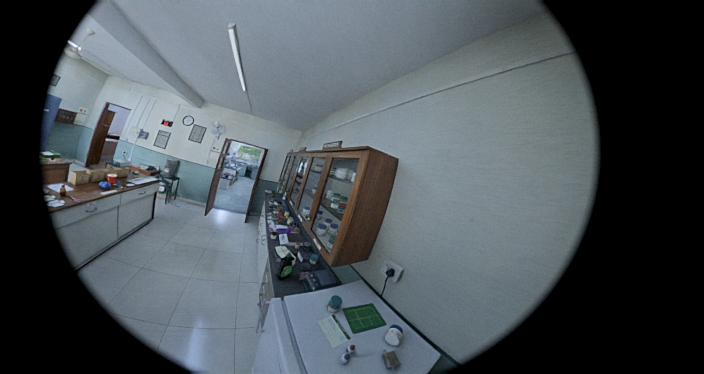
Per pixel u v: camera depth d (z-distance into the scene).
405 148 0.740
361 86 1.216
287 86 1.519
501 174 0.286
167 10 0.434
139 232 0.971
